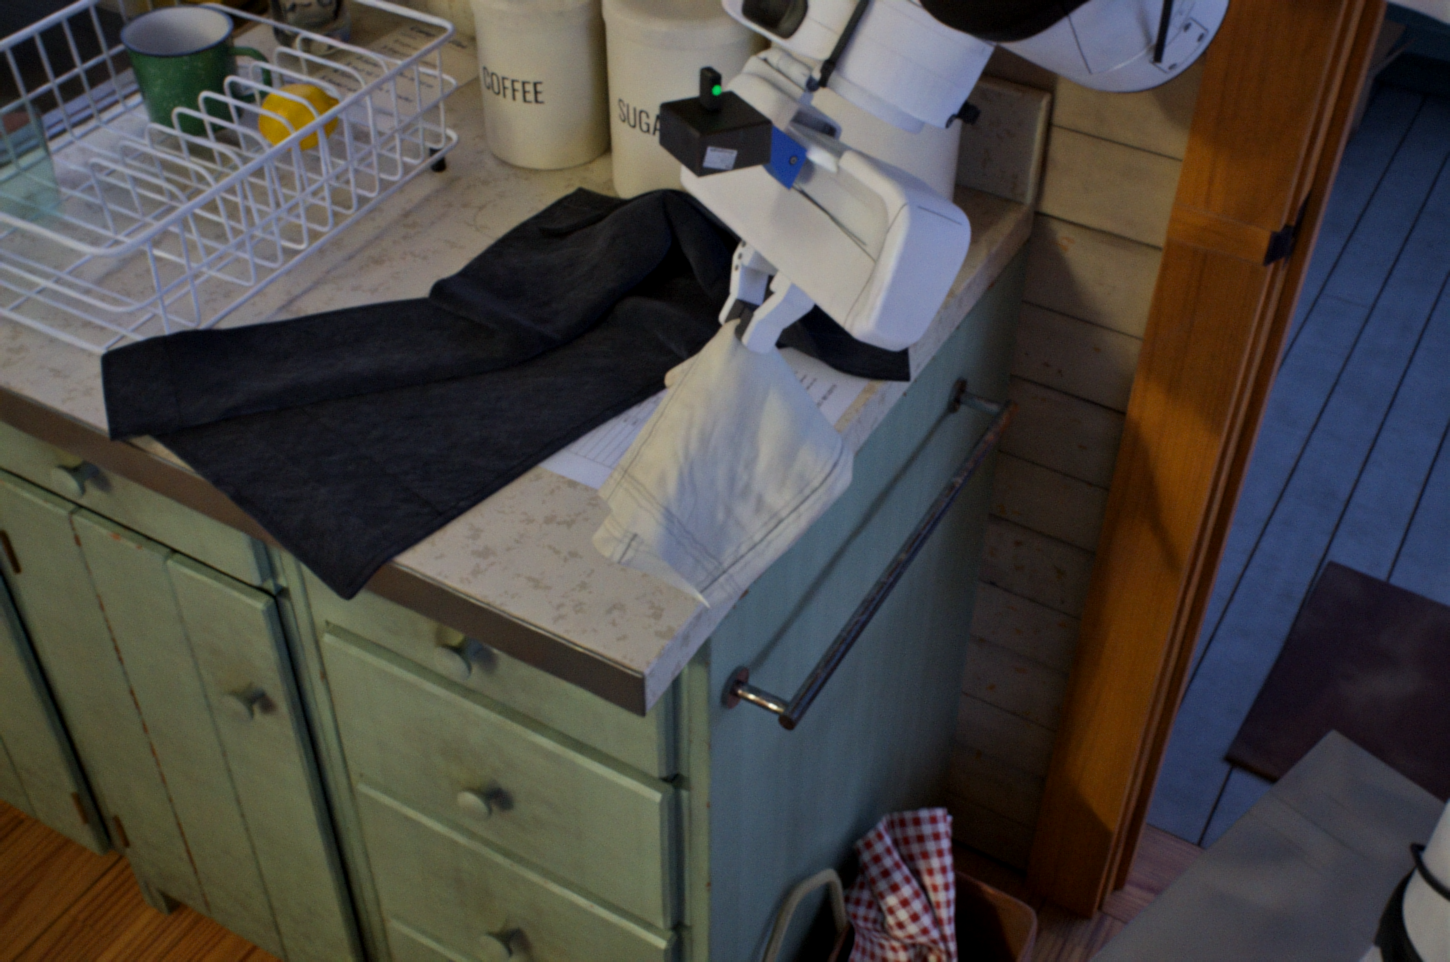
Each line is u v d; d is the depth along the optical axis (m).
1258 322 1.369
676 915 1.289
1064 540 1.624
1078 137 1.352
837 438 0.924
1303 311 2.860
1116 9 0.682
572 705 1.160
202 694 1.463
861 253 0.786
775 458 0.902
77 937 1.896
